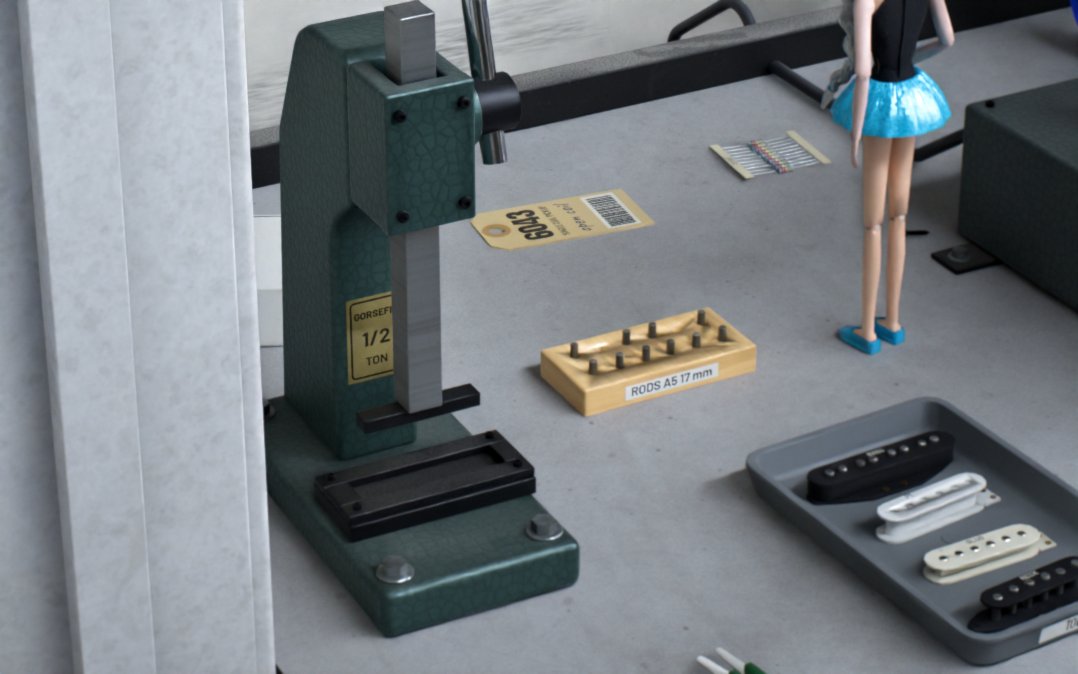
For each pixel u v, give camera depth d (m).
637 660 1.333
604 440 1.527
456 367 1.610
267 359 1.627
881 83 1.537
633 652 1.339
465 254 1.744
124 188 0.931
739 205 1.793
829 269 1.705
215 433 0.980
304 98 1.410
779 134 1.893
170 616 0.999
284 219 1.471
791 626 1.354
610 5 2.112
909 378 1.576
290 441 1.486
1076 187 1.608
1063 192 1.621
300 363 1.489
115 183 0.915
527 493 1.425
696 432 1.531
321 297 1.440
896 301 1.607
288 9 1.998
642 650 1.341
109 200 0.916
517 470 1.421
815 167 1.842
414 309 1.374
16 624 0.973
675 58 1.947
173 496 0.982
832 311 1.655
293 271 1.473
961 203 1.723
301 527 1.439
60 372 0.931
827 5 2.198
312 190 1.424
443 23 2.056
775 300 1.671
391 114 1.314
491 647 1.348
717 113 1.929
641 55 1.950
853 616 1.359
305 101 1.409
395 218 1.335
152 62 0.919
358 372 1.447
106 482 0.954
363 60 1.355
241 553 1.003
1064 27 2.049
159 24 0.915
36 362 0.940
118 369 0.940
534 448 1.522
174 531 0.987
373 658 1.344
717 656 1.333
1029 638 1.315
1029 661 1.316
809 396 1.562
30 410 0.946
